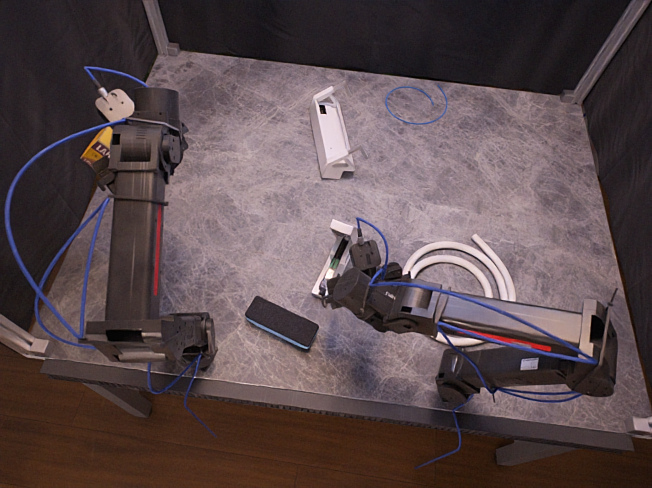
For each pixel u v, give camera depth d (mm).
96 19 1076
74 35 1007
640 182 1093
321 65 1565
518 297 1067
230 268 1068
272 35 1361
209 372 947
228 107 1326
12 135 853
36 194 942
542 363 684
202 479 1502
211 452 1543
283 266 1078
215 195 1170
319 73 1418
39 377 1638
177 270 1059
